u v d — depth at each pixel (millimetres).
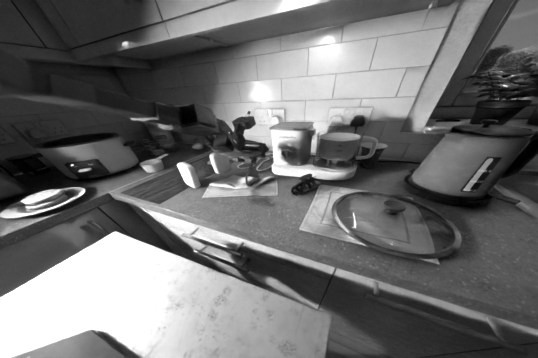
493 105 525
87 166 620
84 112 903
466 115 682
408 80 535
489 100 581
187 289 271
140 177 671
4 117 702
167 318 236
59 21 536
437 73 508
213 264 737
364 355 726
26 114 747
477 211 399
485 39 557
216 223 407
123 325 231
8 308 258
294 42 580
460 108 676
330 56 568
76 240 543
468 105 671
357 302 434
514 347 243
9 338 225
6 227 433
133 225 689
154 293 268
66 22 528
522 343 290
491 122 349
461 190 401
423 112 579
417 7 423
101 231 562
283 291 609
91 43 549
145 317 239
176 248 805
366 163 626
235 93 779
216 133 336
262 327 222
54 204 505
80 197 552
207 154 893
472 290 248
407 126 621
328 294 471
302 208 442
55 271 312
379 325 477
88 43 552
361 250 319
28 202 477
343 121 666
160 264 314
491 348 340
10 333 230
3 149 718
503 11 513
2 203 542
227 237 480
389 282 289
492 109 532
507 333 288
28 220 455
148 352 205
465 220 375
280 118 761
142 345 212
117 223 636
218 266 727
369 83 576
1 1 486
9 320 244
